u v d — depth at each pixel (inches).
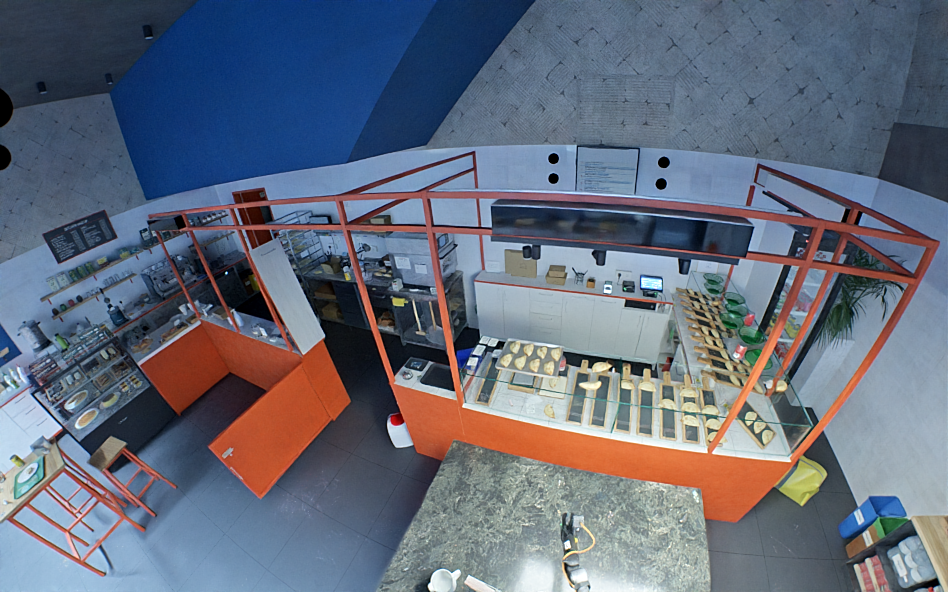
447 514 61.78
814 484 68.32
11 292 82.36
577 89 99.22
